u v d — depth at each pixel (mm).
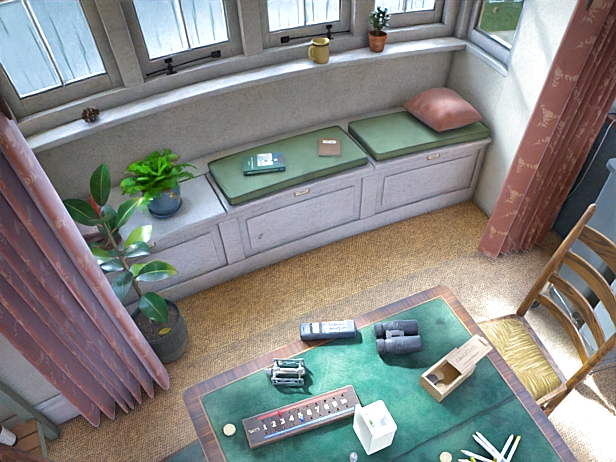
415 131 2099
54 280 1238
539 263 2415
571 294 1445
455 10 1940
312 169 1920
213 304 2179
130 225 1808
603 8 1221
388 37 1934
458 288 2293
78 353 1476
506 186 1986
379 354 1232
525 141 1758
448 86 2298
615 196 1526
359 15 1781
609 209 1579
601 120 1713
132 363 1708
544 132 1676
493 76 1987
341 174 1994
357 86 2089
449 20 1976
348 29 1856
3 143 812
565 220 2433
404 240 2425
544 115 1619
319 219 2206
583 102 1595
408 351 1209
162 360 1966
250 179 1872
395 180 2214
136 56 1549
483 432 1147
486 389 1202
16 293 1207
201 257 2038
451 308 1315
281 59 1813
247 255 2187
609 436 1972
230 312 2161
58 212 1046
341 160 1960
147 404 1932
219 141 2011
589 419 2004
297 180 1915
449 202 2549
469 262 2380
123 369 1768
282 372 1169
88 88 1558
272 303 2194
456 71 2184
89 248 1329
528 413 1177
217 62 1704
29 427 1638
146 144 1836
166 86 1678
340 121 2203
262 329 2125
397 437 1130
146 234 1547
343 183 2085
